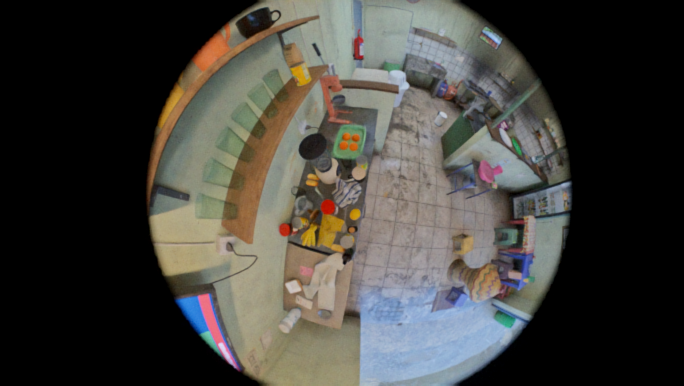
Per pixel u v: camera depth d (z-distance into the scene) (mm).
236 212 276
